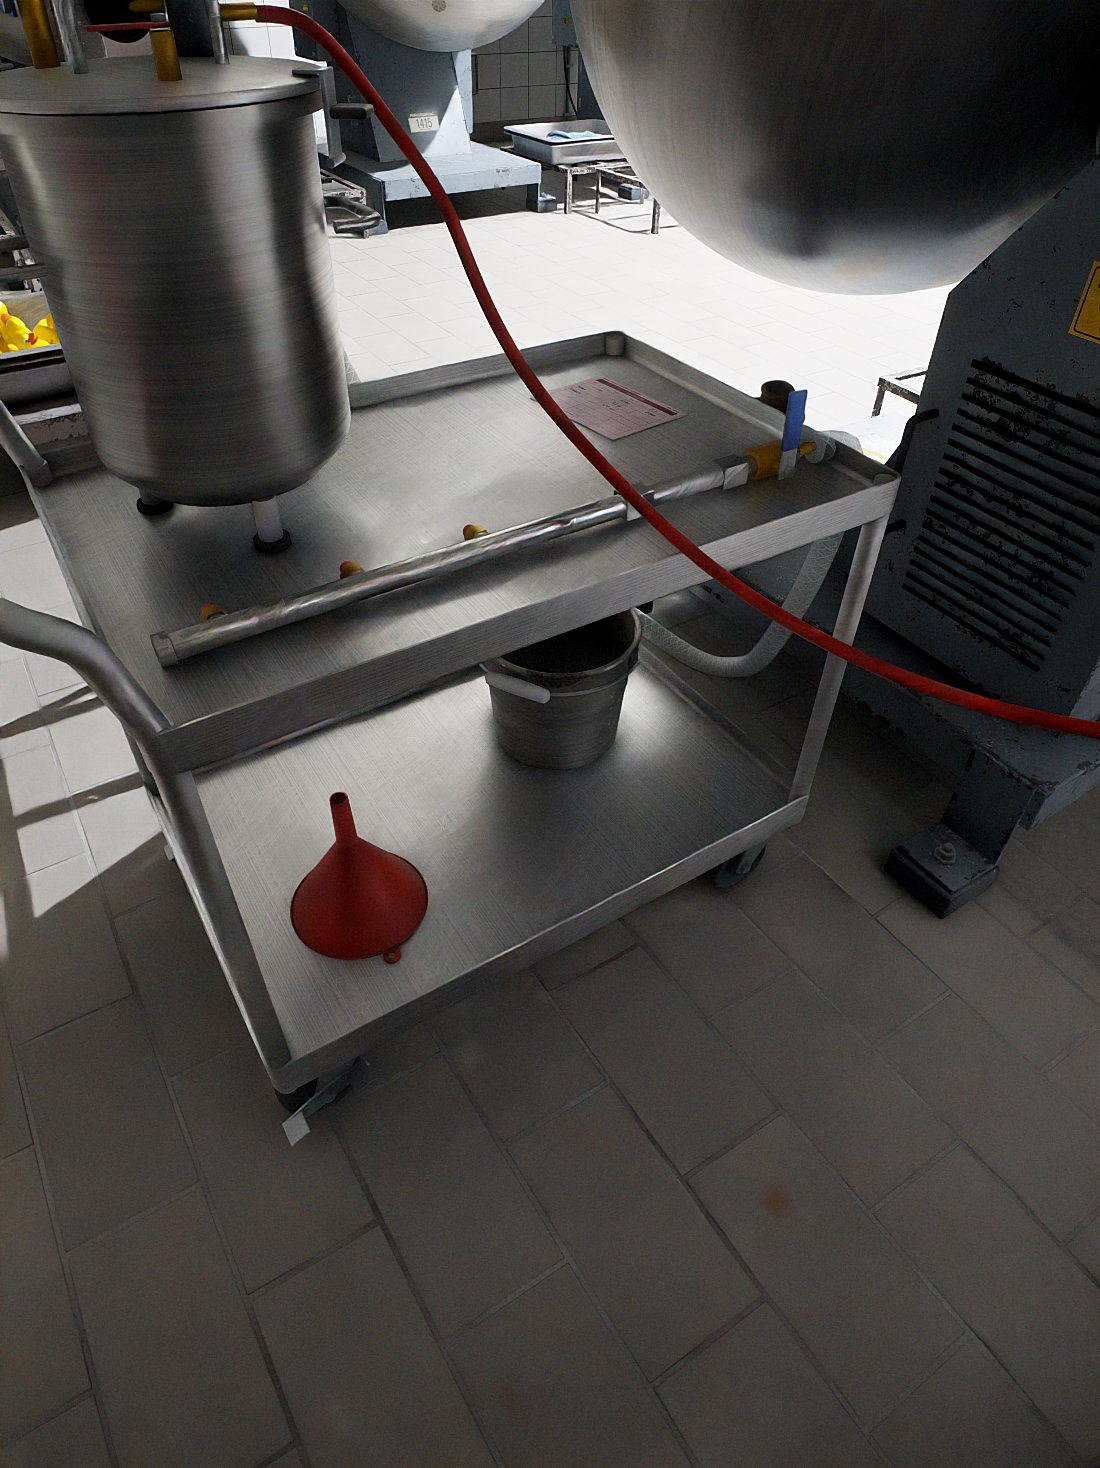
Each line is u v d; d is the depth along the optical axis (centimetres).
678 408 108.6
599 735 125.0
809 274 134.2
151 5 67.9
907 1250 96.4
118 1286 92.3
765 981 121.0
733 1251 96.3
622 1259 95.4
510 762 128.3
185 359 68.6
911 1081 110.7
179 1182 100.3
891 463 139.7
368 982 101.7
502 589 79.1
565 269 359.8
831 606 149.3
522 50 539.2
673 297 335.7
